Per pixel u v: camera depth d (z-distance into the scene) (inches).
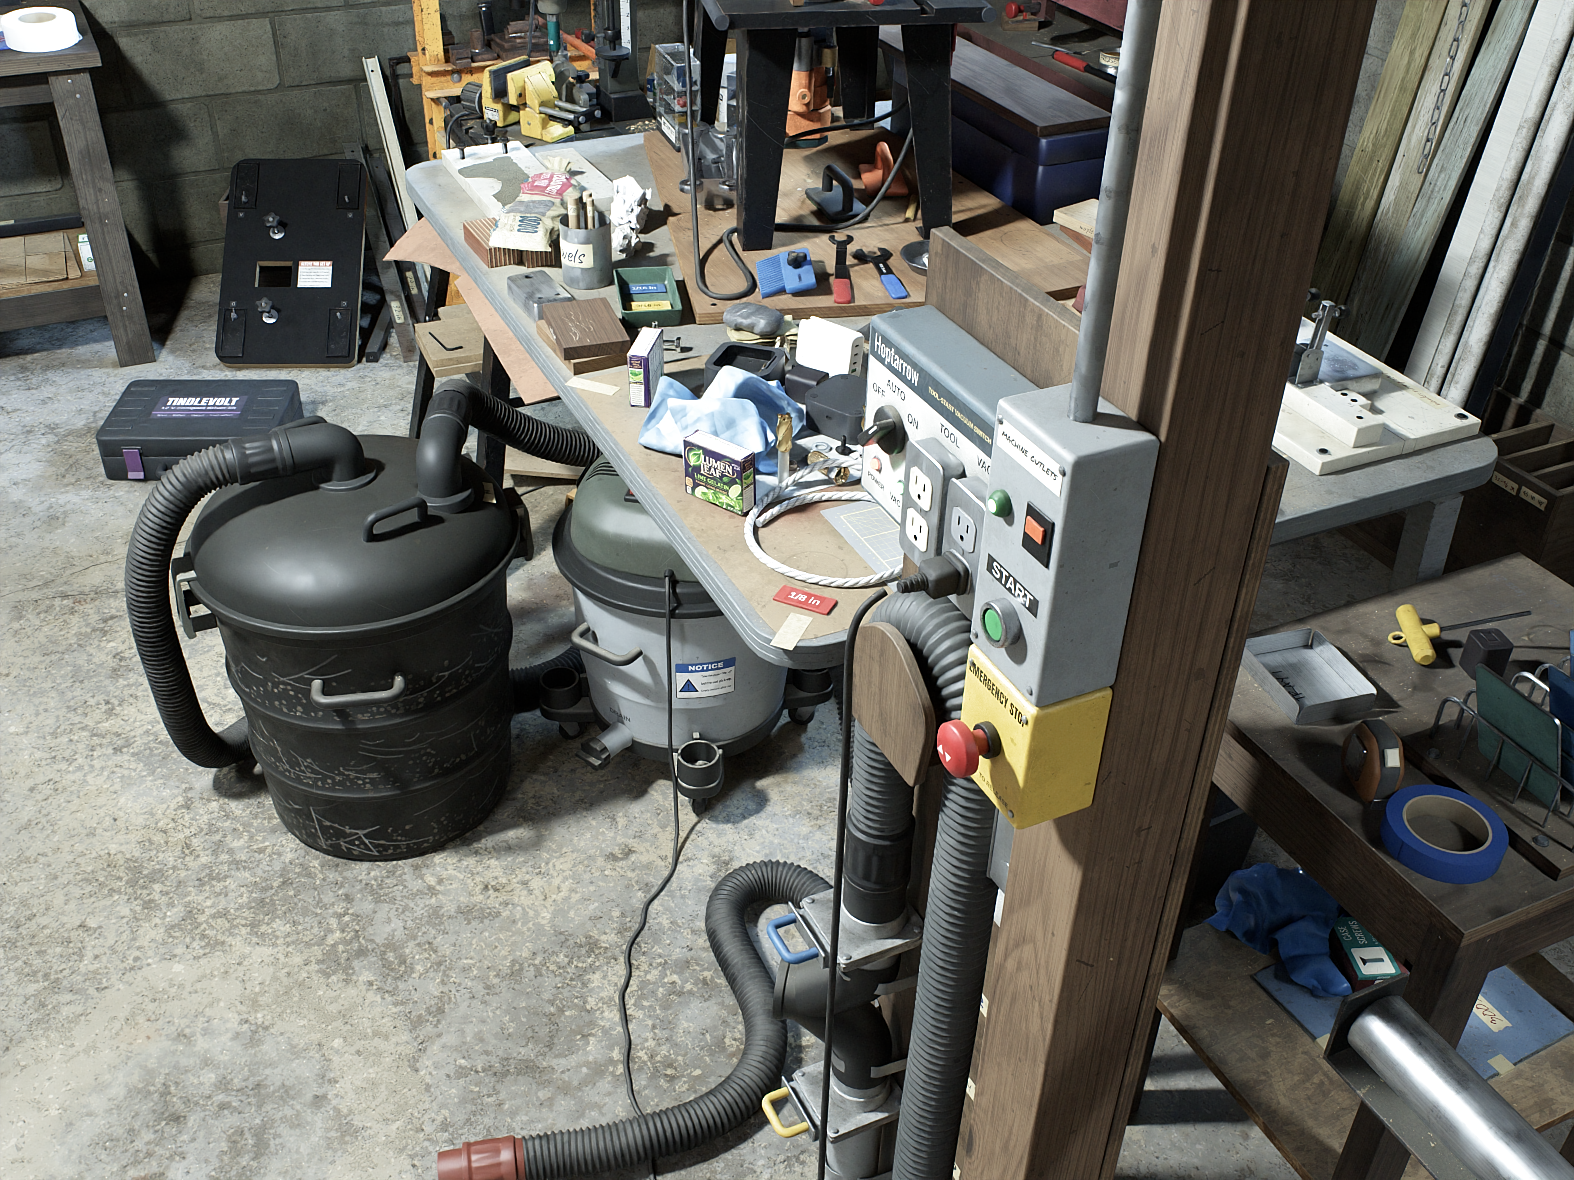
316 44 168.03
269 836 102.57
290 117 170.93
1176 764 43.62
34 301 151.34
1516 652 69.32
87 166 145.48
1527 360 125.82
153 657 93.73
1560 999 77.40
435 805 99.25
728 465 67.72
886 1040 68.50
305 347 157.43
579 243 86.82
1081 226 94.75
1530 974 78.69
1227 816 94.59
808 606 63.14
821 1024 67.23
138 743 109.93
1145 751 42.63
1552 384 124.18
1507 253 117.39
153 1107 85.17
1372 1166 64.74
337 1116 84.94
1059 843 45.37
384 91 170.82
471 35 153.37
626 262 91.81
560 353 80.75
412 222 171.14
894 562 65.98
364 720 92.90
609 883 99.71
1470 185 126.87
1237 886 82.02
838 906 53.41
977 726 42.13
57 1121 84.31
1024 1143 52.37
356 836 99.13
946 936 54.92
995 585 40.06
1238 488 38.35
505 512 95.68
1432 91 124.14
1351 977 76.31
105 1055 87.94
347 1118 84.85
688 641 97.80
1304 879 79.46
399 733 94.28
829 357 79.41
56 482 138.64
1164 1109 86.42
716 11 83.43
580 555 98.29
